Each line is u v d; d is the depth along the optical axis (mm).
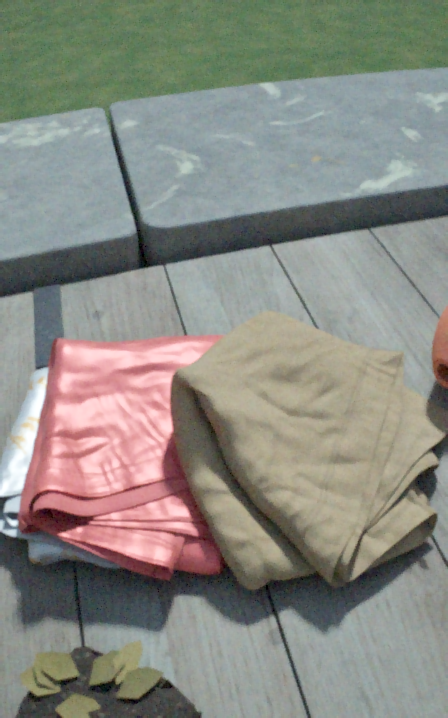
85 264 729
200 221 749
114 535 430
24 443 500
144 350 546
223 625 415
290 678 387
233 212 760
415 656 394
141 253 814
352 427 505
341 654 398
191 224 746
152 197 794
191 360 547
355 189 800
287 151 888
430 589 429
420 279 705
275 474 453
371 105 1021
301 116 986
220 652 401
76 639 409
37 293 698
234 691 382
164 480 466
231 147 901
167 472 470
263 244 783
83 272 733
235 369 514
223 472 457
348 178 823
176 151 896
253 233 772
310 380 535
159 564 428
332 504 453
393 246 757
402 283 700
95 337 642
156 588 437
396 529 445
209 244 763
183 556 435
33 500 439
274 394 516
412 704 371
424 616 414
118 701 342
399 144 904
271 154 881
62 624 416
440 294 683
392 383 559
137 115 1006
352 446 494
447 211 831
